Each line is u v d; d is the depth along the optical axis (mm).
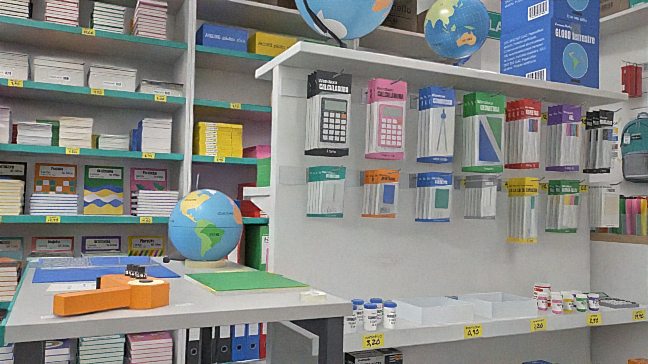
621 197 2054
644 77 3777
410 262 1659
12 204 2579
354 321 1307
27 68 2620
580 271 1974
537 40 1867
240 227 1560
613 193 1832
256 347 3054
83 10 3075
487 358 1775
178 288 1153
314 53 1380
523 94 1817
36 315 856
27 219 2577
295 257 1497
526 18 1917
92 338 2746
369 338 1294
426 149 1547
